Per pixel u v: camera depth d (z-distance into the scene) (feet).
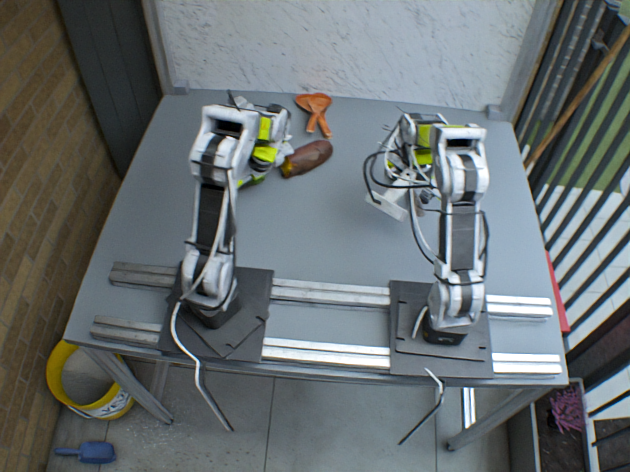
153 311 3.100
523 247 3.500
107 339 2.908
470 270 2.560
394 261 3.399
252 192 3.757
